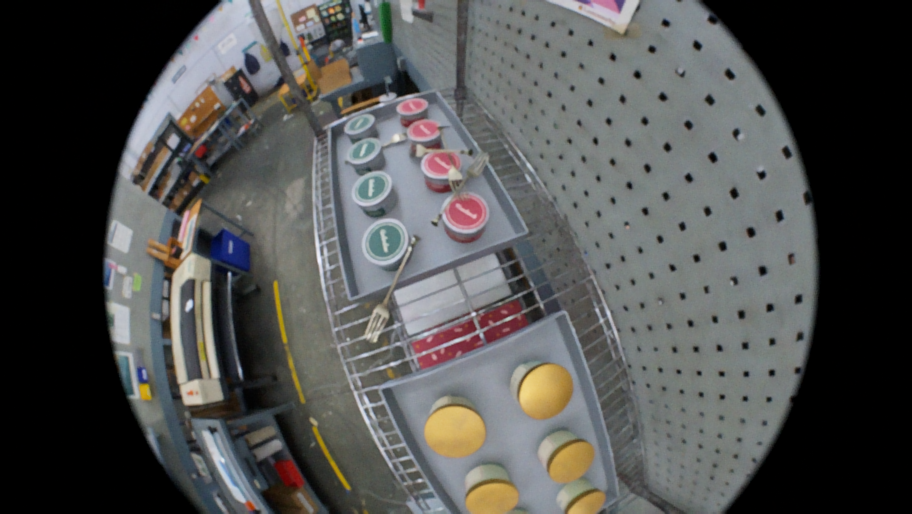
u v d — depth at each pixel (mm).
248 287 1484
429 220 335
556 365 223
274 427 1026
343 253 289
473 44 322
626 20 65
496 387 269
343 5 1754
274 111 2568
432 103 425
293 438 1207
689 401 144
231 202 1912
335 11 1943
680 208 140
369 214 322
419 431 247
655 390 217
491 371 275
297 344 1486
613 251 268
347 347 304
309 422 1287
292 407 1305
